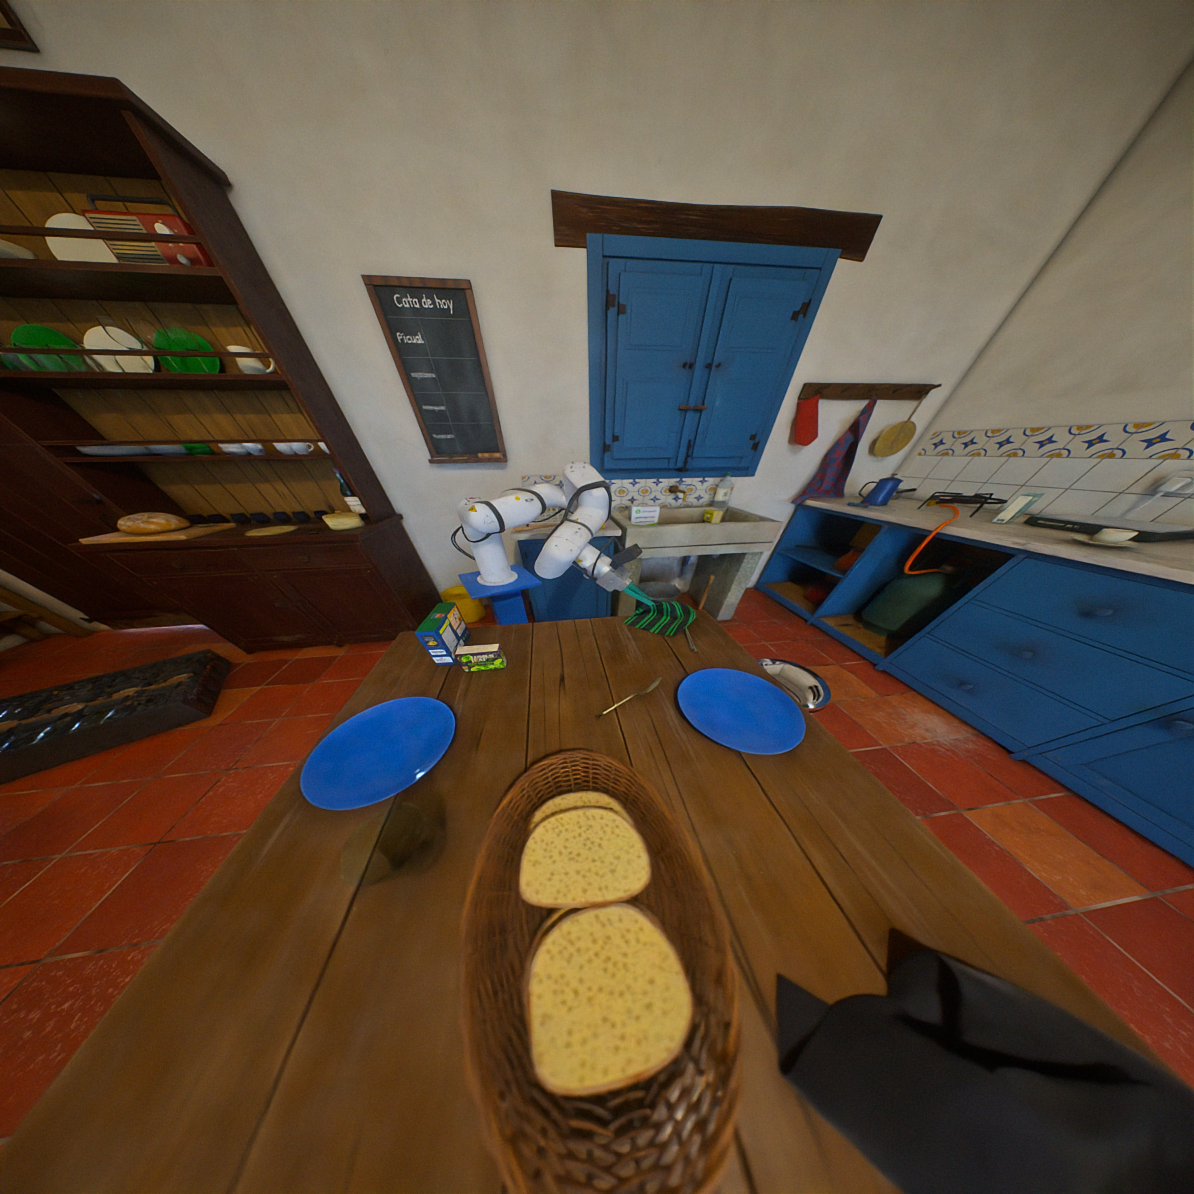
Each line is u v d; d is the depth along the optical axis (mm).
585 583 1505
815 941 261
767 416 1457
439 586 1977
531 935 264
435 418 1293
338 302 1029
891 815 349
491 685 550
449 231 951
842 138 915
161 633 1858
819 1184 175
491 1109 168
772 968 248
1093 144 982
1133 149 989
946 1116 175
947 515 1302
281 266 959
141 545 1130
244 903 287
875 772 1015
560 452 1467
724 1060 184
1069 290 1137
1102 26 835
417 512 1599
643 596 698
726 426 1426
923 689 1294
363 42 732
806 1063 205
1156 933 675
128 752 1116
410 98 789
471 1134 189
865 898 285
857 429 1479
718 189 956
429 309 1059
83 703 1210
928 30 809
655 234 1004
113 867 805
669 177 929
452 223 941
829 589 1883
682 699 496
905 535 1401
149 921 711
